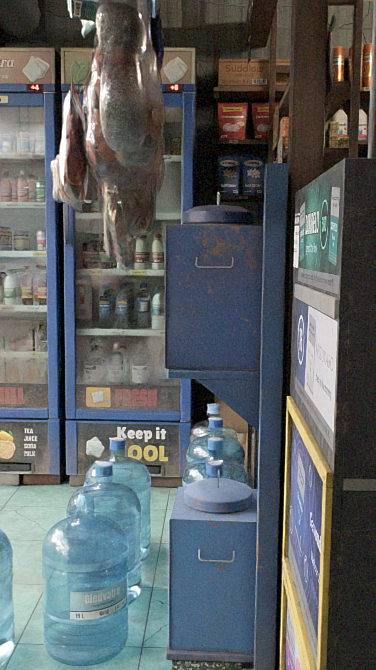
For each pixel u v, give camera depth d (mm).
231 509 1864
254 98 4006
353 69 2718
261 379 1732
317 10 1709
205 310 1771
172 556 1848
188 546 1842
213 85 4050
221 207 1791
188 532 1837
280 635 1744
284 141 2986
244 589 1845
